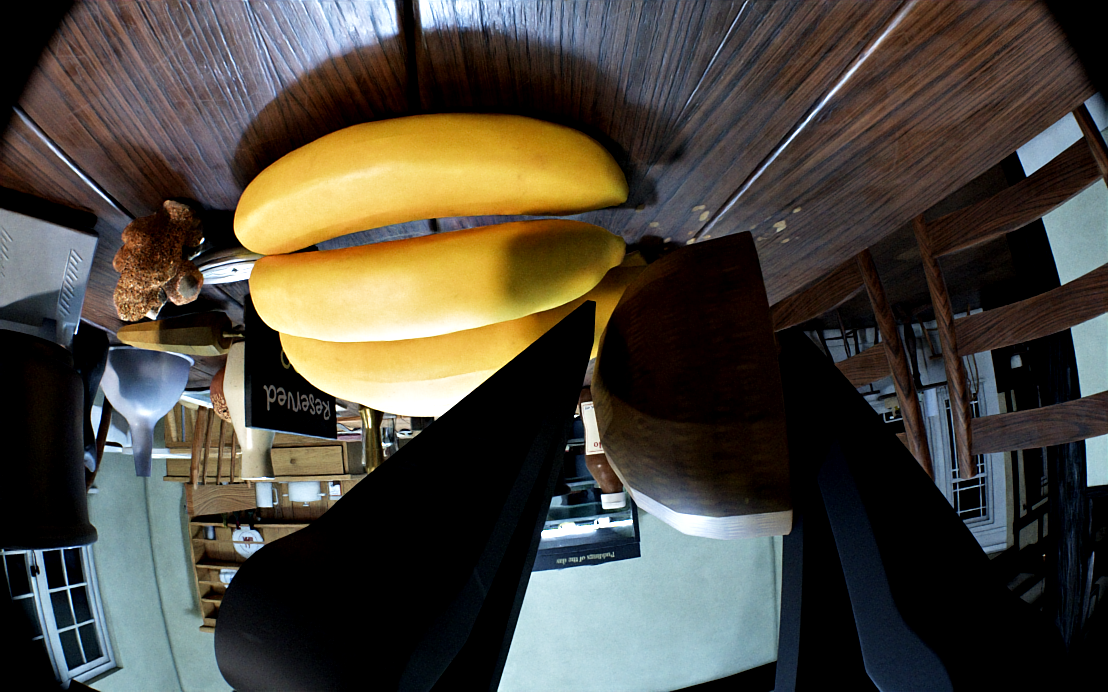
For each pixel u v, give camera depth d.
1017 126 0.173
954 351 0.606
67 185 0.145
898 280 3.193
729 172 0.236
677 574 3.462
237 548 3.007
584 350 0.093
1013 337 0.515
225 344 0.327
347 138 0.154
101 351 0.321
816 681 0.066
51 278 0.158
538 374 0.078
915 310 4.008
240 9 0.104
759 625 3.455
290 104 0.151
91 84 0.103
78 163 0.136
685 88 0.172
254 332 0.297
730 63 0.158
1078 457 1.217
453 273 0.167
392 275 0.163
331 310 0.169
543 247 0.178
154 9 0.090
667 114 0.189
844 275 0.785
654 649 3.327
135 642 2.339
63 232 0.158
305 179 0.155
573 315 0.091
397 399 0.205
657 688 3.264
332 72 0.141
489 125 0.162
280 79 0.138
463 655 0.072
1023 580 3.645
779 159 0.224
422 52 0.142
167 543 2.953
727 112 0.188
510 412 0.071
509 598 0.076
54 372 0.155
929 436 4.691
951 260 2.796
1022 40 0.115
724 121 0.194
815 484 0.079
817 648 0.068
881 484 0.060
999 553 3.913
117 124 0.127
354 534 0.053
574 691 3.190
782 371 0.093
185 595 2.894
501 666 0.077
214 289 0.296
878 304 0.698
